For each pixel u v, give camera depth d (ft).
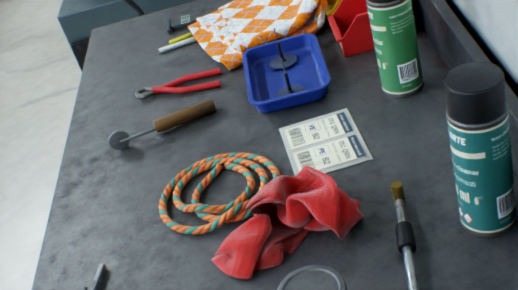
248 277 3.106
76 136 4.488
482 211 2.895
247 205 3.273
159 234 3.523
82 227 3.726
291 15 4.817
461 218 3.025
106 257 3.486
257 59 4.635
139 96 4.614
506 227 2.949
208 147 4.019
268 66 4.564
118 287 3.295
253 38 4.641
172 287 3.206
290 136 3.886
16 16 15.241
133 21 5.704
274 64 4.520
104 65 5.199
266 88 4.355
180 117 4.221
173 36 5.294
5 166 10.414
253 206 3.231
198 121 4.265
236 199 3.526
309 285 2.721
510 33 3.218
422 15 4.354
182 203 3.612
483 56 3.435
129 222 3.659
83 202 3.902
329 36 4.689
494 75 2.633
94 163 4.186
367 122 3.826
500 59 3.472
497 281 2.781
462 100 2.624
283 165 3.712
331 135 3.798
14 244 8.863
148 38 5.377
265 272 3.134
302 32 4.714
